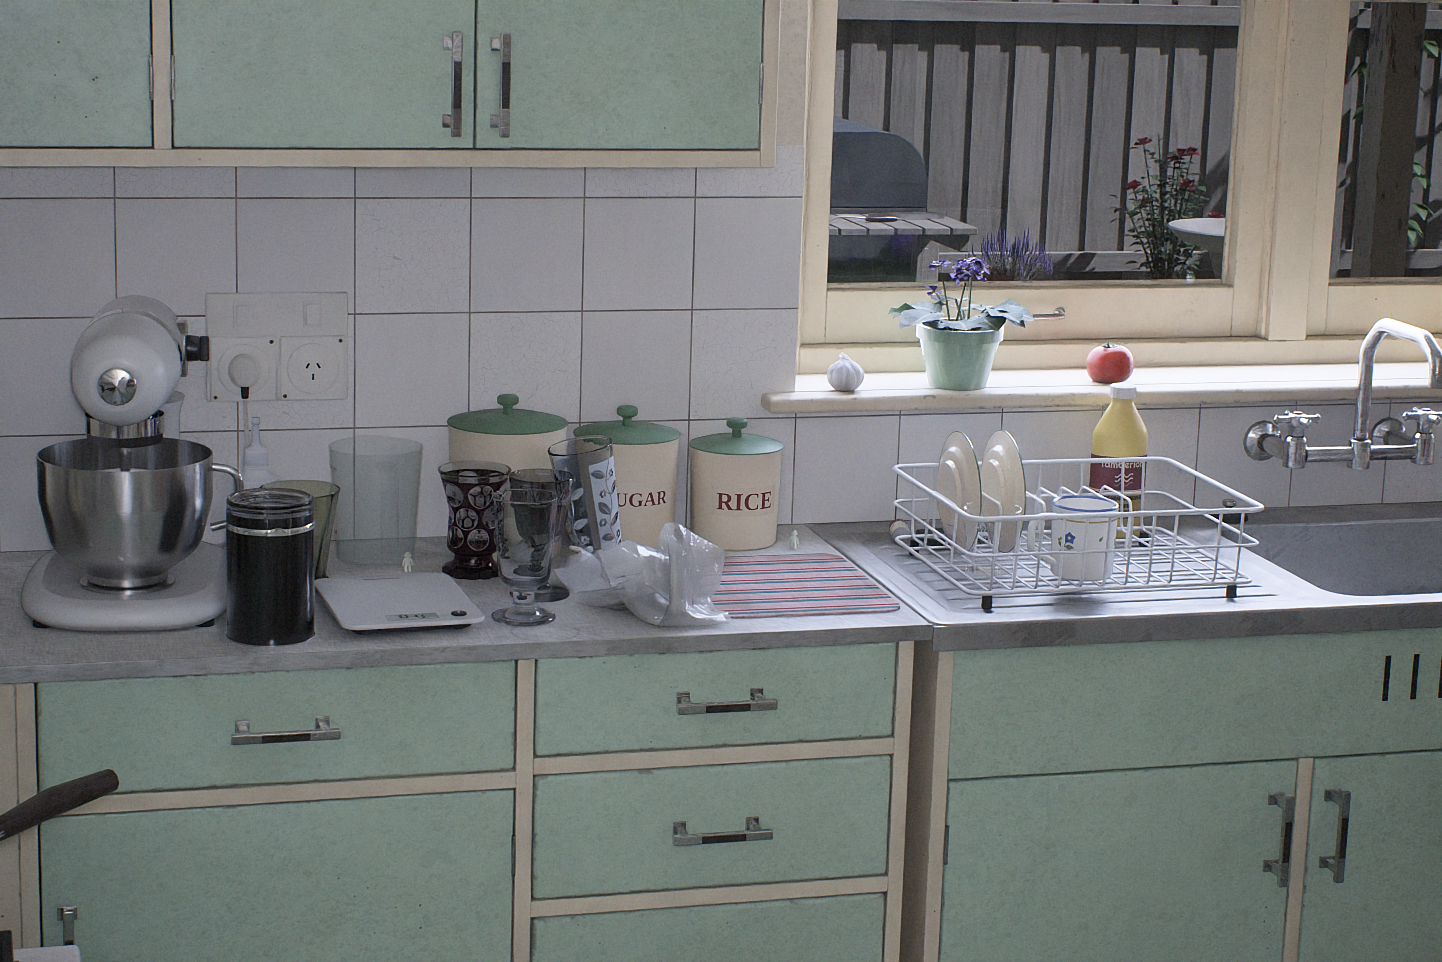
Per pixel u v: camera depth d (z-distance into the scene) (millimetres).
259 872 3133
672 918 3283
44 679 3002
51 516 3127
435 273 3548
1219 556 3687
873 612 3322
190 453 3257
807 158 3806
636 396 3656
